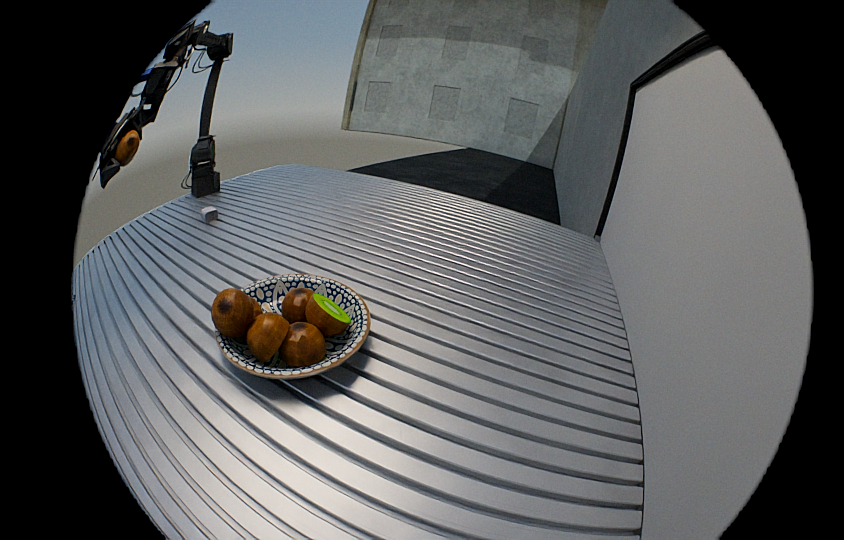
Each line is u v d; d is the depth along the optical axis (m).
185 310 0.353
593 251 0.856
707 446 0.165
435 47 10.065
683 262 0.338
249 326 0.294
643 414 0.325
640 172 0.615
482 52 9.703
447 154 8.421
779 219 0.118
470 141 11.691
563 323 0.496
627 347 0.464
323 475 0.230
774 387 0.098
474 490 0.238
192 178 0.735
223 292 0.285
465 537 0.204
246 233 0.581
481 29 9.153
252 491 0.185
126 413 0.168
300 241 0.585
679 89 0.348
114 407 0.158
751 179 0.166
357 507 0.205
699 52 0.207
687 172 0.347
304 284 0.424
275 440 0.239
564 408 0.338
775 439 0.065
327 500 0.203
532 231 0.881
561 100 9.772
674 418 0.247
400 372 0.351
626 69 1.387
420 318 0.452
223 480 0.188
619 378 0.394
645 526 0.184
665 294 0.379
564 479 0.252
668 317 0.350
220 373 0.282
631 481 0.248
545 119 10.357
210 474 0.178
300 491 0.202
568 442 0.294
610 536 0.187
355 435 0.268
